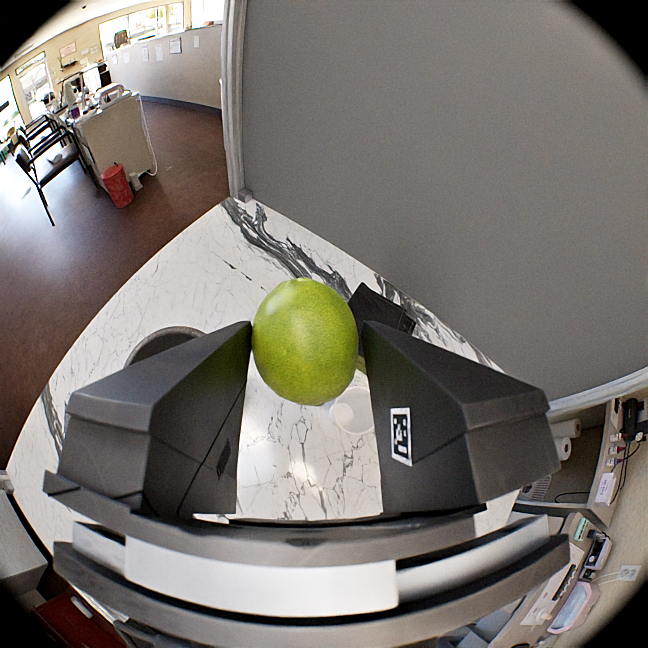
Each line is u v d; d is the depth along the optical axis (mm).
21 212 1262
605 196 157
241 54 271
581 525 328
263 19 198
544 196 232
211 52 1387
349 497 389
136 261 1275
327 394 121
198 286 498
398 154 331
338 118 330
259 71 301
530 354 444
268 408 431
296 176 484
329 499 383
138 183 1475
